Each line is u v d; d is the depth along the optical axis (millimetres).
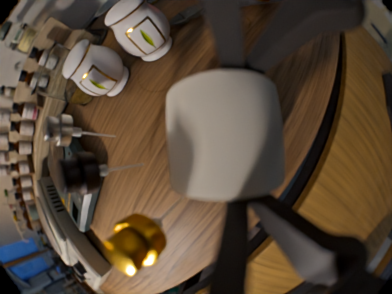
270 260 113
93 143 144
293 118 98
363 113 88
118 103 135
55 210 129
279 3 96
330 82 87
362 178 87
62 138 59
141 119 127
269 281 109
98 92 106
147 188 124
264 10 102
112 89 120
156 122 123
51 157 138
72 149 123
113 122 136
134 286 132
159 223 62
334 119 113
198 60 117
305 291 81
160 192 121
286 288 99
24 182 126
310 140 94
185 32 121
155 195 122
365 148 87
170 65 123
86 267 100
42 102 129
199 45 117
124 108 133
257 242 143
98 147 141
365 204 79
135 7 57
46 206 117
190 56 119
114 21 59
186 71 119
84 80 85
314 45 89
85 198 115
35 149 138
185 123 51
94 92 103
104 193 138
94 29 168
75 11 129
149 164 124
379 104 72
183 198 116
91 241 151
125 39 81
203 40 117
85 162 51
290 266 105
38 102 117
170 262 118
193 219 114
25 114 100
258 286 111
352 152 95
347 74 94
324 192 104
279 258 110
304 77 95
